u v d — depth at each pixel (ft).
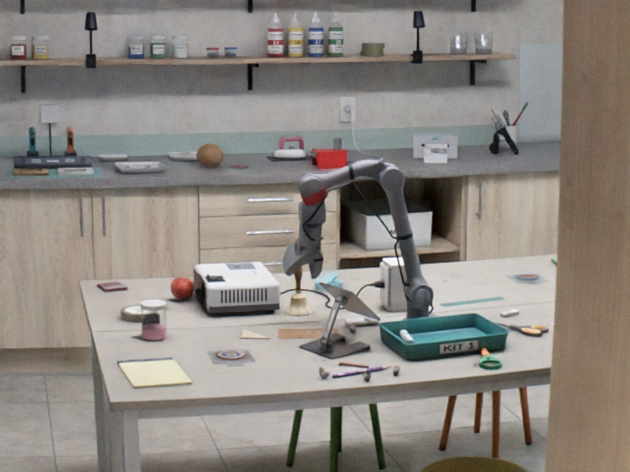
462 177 18.047
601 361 5.285
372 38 19.529
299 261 11.477
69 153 17.780
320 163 17.627
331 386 9.734
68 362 16.862
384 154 19.013
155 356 10.457
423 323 11.184
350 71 19.457
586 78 5.536
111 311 11.862
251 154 18.958
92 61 17.764
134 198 16.831
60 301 16.610
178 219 16.986
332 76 19.389
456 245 18.223
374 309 12.089
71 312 16.650
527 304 12.179
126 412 9.370
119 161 18.079
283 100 19.211
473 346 10.573
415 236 18.127
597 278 5.368
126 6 18.588
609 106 5.294
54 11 18.328
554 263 13.872
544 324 11.438
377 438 13.628
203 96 18.908
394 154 19.011
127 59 18.107
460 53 19.712
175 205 16.971
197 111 18.891
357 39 19.470
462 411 15.600
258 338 11.059
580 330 5.527
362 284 13.092
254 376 9.975
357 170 11.309
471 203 18.024
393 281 11.964
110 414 10.969
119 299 12.325
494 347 10.644
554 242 18.374
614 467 5.081
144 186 16.730
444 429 14.188
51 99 18.349
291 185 17.361
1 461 13.485
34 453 13.821
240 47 19.026
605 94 5.335
